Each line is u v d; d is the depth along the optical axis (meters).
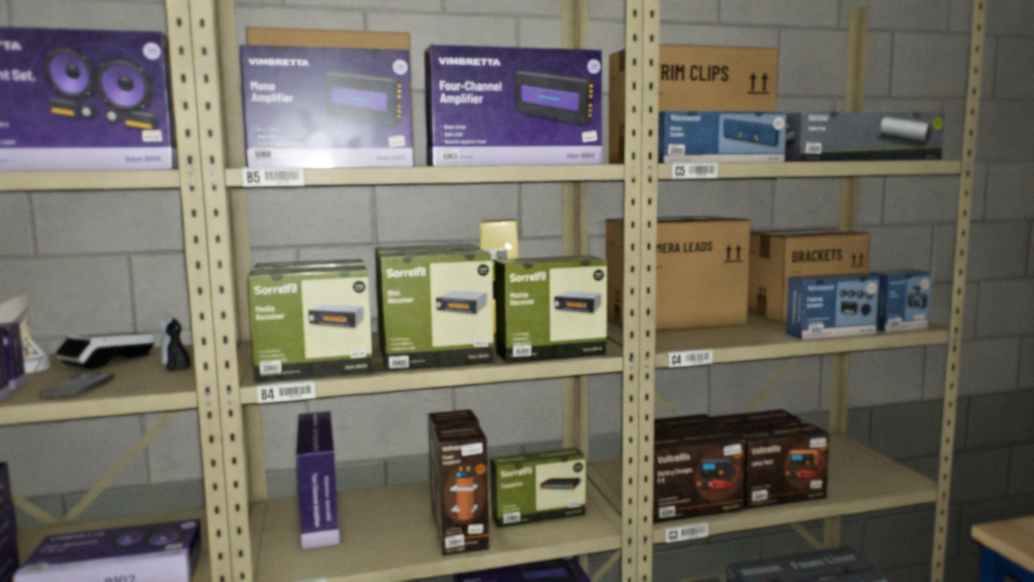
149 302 1.906
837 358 2.437
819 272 2.096
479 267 1.651
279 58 1.493
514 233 1.950
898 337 1.931
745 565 2.250
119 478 1.947
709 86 1.942
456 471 1.698
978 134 2.488
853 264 2.123
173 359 1.664
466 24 2.011
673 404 2.336
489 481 2.123
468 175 1.586
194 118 1.434
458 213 2.077
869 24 2.325
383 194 2.018
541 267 1.679
